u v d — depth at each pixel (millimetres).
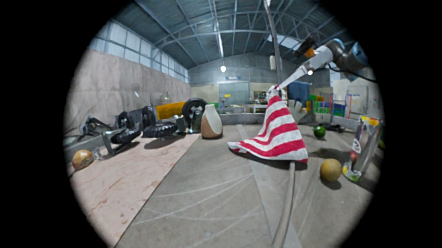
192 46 4239
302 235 57
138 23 1416
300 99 609
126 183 137
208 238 74
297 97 578
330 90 4814
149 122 465
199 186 158
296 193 118
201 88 7462
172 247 58
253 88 7270
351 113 2278
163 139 394
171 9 1513
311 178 137
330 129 382
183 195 137
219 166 217
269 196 125
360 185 68
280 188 136
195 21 2482
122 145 304
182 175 187
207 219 99
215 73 7156
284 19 2420
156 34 2365
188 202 124
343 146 210
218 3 1769
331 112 562
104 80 1239
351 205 53
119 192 110
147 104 3015
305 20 1913
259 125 580
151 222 81
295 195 115
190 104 472
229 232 81
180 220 94
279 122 216
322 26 1642
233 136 413
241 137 393
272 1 1576
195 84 7491
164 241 62
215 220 97
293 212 90
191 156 266
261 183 154
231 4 1862
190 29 2865
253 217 97
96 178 119
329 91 4939
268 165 203
